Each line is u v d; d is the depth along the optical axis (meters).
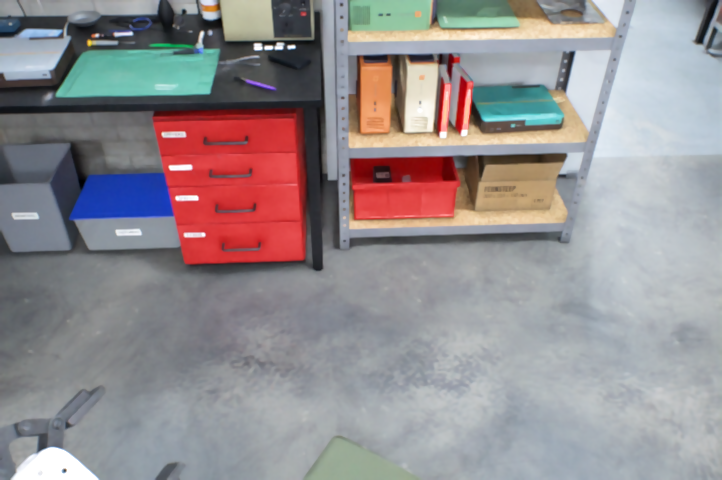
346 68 2.051
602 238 2.595
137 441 1.892
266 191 2.181
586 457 1.858
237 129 2.023
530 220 2.521
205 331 2.214
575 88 2.645
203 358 2.126
